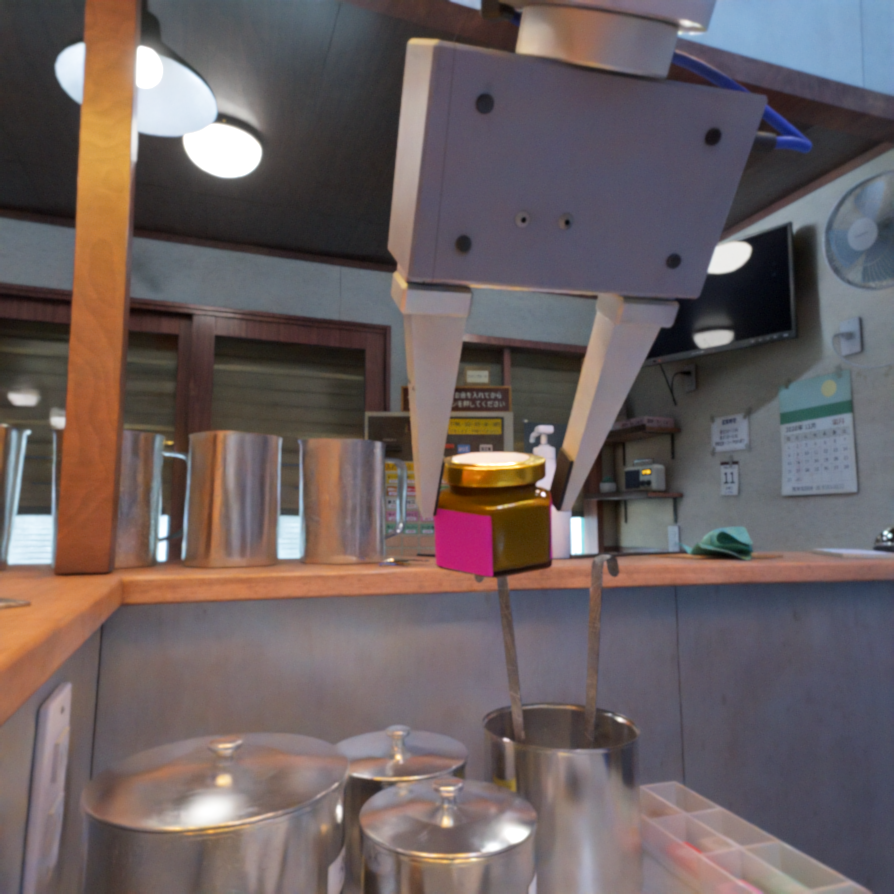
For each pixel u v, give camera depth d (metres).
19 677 0.290
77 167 2.410
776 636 0.964
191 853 0.360
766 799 0.929
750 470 2.711
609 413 0.330
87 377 0.693
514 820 0.443
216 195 2.594
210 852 0.361
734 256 2.627
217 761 0.434
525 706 0.673
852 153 2.308
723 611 0.938
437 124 0.231
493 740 0.579
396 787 0.498
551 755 0.542
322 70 1.880
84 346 0.695
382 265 3.260
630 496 3.123
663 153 0.257
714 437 2.899
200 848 0.360
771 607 0.966
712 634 0.927
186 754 0.457
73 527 0.675
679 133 0.254
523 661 0.829
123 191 0.723
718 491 2.872
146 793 0.397
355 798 0.525
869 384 2.251
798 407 2.503
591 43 0.227
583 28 0.226
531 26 0.238
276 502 0.828
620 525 3.528
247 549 0.786
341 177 2.450
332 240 2.992
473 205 0.248
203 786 0.403
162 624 0.697
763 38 1.072
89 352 0.696
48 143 2.264
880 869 0.981
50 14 1.701
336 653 0.753
